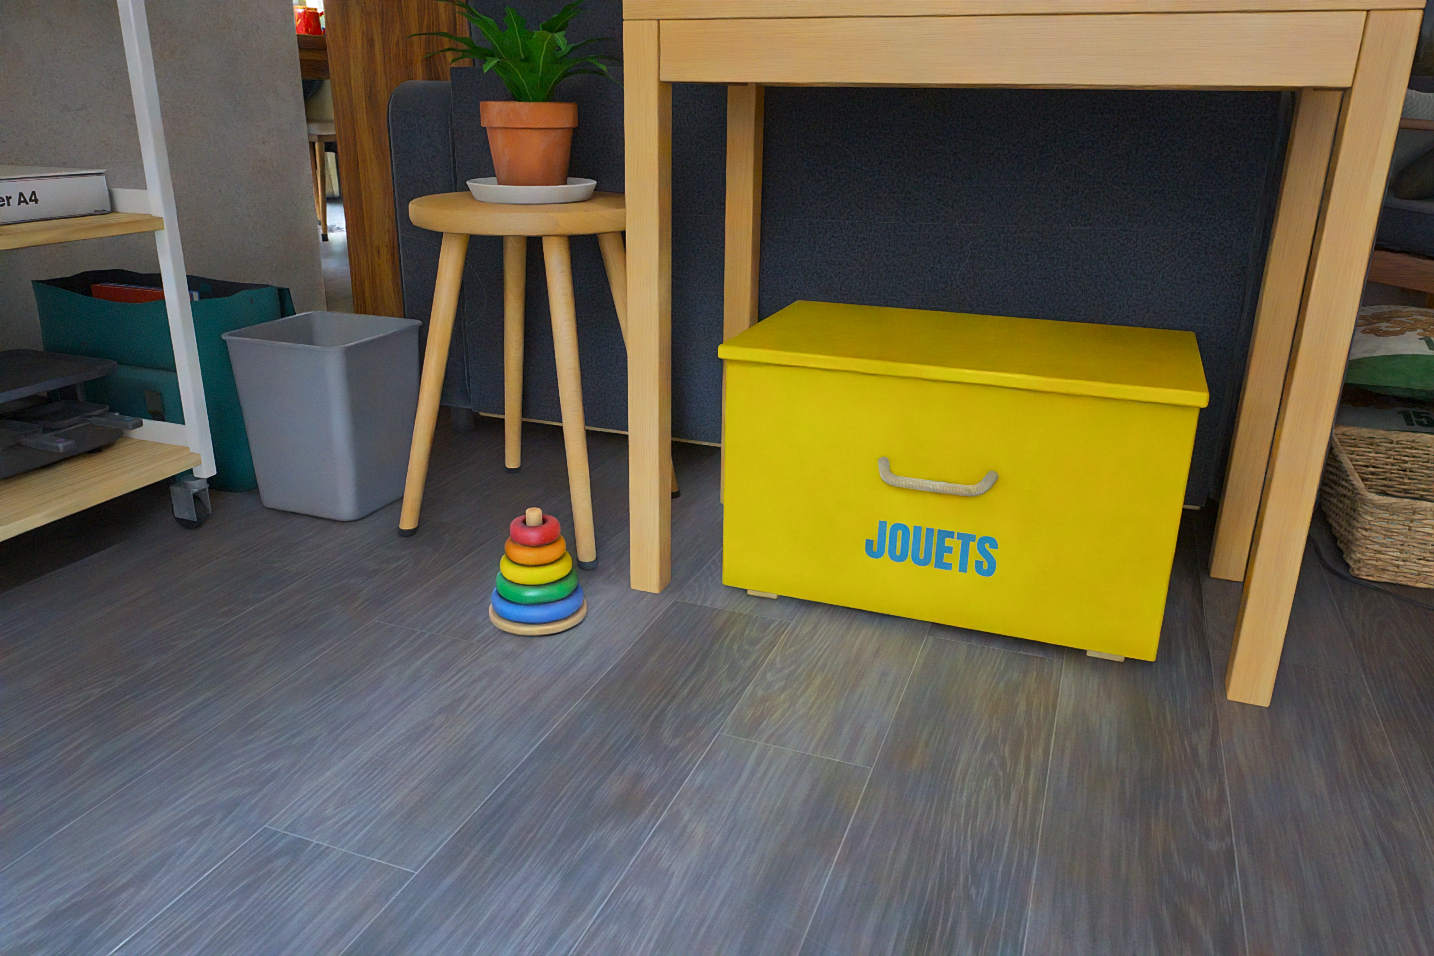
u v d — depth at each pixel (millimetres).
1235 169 1304
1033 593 1164
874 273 1506
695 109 1525
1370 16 870
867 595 1238
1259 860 861
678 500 1612
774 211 1530
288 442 1492
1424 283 2391
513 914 794
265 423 1495
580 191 1353
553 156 1345
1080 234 1391
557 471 1729
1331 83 897
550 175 1354
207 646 1170
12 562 1371
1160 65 939
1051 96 1352
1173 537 1090
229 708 1054
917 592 1214
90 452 1433
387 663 1140
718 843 872
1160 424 1060
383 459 1543
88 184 1316
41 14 1633
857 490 1202
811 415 1193
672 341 1654
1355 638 1222
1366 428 1601
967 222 1438
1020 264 1430
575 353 1335
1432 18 3866
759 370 1199
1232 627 1244
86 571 1348
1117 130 1337
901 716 1055
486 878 830
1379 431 1593
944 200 1440
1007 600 1178
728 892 819
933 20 994
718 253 1581
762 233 1547
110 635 1191
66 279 1679
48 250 1695
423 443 1430
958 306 1477
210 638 1188
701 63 1086
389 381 1523
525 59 1288
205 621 1225
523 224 1255
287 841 868
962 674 1134
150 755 977
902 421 1157
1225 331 1364
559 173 1363
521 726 1030
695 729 1029
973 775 964
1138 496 1090
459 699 1075
